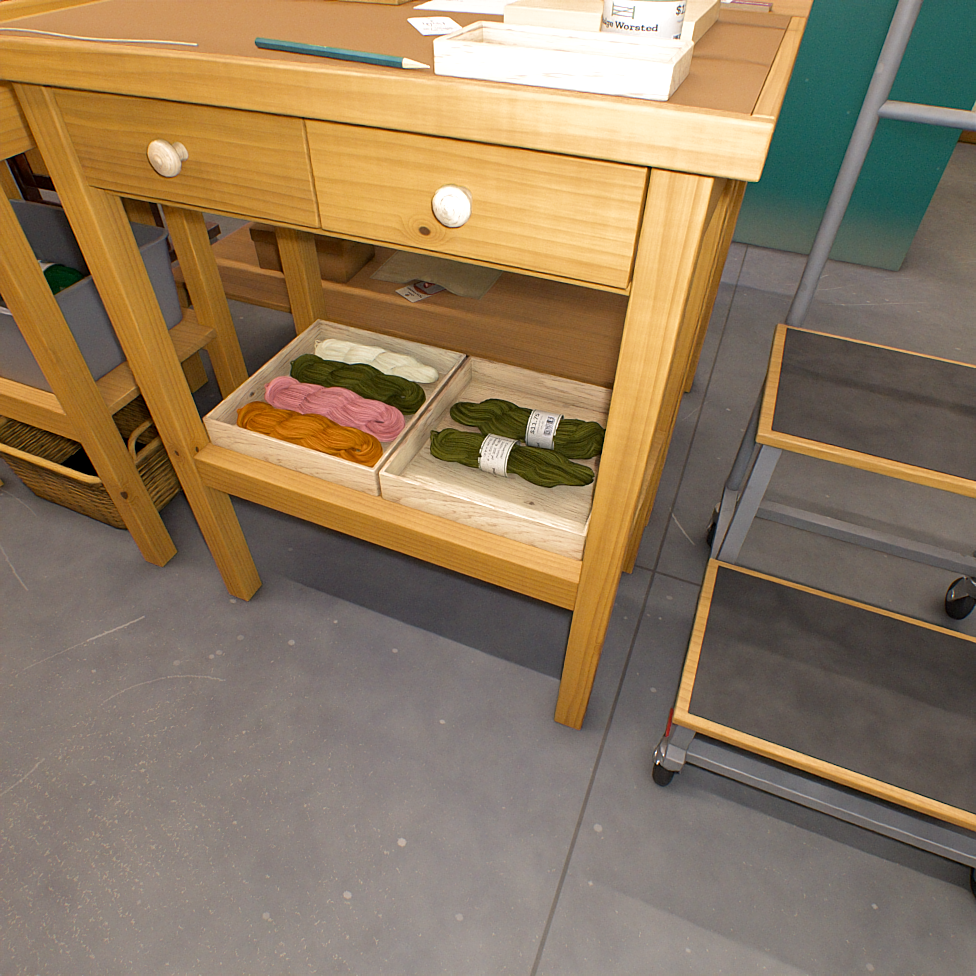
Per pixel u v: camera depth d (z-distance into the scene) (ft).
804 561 4.291
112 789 3.196
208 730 3.424
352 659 3.740
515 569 2.779
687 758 2.936
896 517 4.585
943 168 6.540
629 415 2.015
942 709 2.674
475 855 3.013
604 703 3.564
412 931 2.792
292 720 3.472
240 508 4.576
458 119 1.531
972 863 2.621
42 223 4.115
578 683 3.142
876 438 2.644
